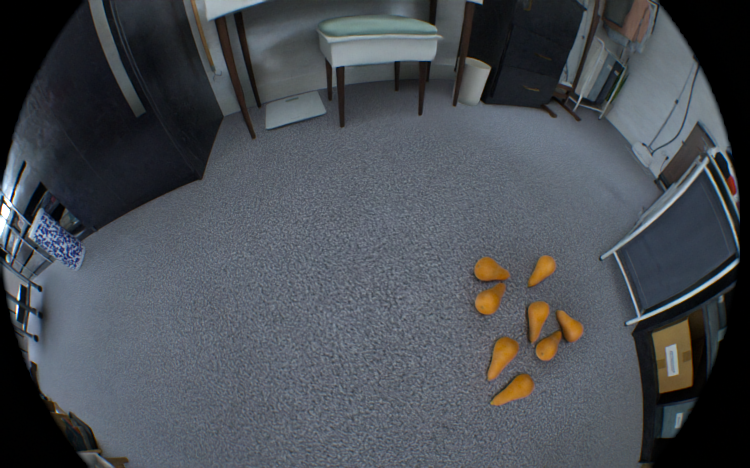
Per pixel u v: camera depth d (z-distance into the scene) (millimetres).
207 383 424
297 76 1064
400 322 540
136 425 260
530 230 673
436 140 899
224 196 755
